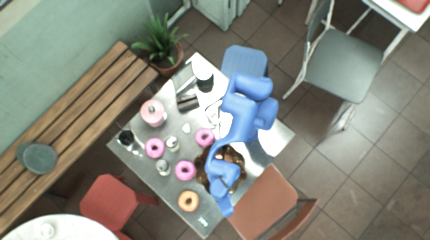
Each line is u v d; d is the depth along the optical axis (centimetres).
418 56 312.8
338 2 327.6
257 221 240.7
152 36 276.9
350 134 298.5
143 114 216.8
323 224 282.3
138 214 288.6
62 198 285.6
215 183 164.0
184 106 224.1
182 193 213.2
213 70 234.6
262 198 244.2
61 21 219.8
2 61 205.5
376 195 286.2
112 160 299.6
